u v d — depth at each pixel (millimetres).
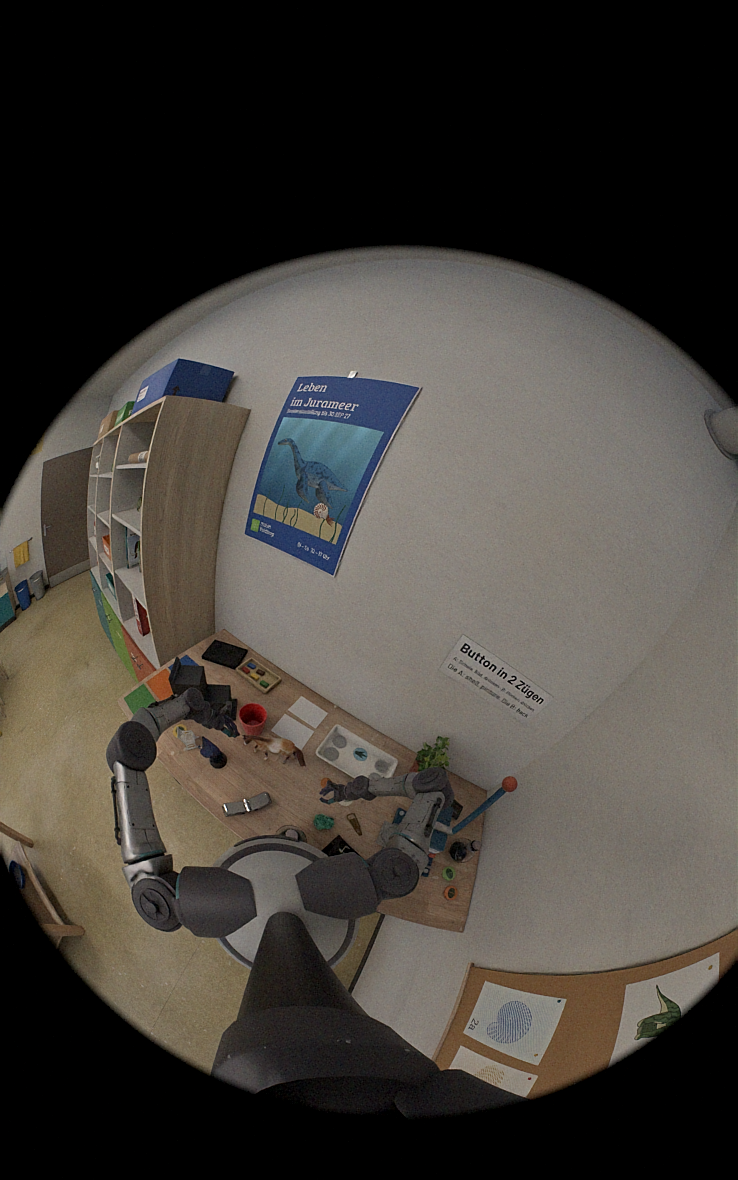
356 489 589
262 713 837
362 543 691
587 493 404
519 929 423
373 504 612
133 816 168
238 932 153
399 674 918
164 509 462
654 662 510
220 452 498
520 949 359
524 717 836
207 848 970
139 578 718
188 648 994
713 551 256
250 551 812
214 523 734
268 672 1048
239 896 185
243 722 745
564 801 640
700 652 328
